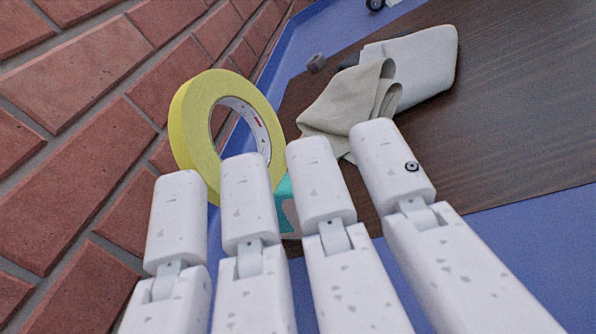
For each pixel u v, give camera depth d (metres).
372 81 0.284
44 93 0.323
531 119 0.210
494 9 0.335
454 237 0.063
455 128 0.244
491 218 0.179
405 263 0.067
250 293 0.063
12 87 0.301
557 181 0.172
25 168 0.291
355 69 0.320
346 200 0.078
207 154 0.256
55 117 0.323
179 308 0.064
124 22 0.444
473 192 0.196
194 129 0.251
